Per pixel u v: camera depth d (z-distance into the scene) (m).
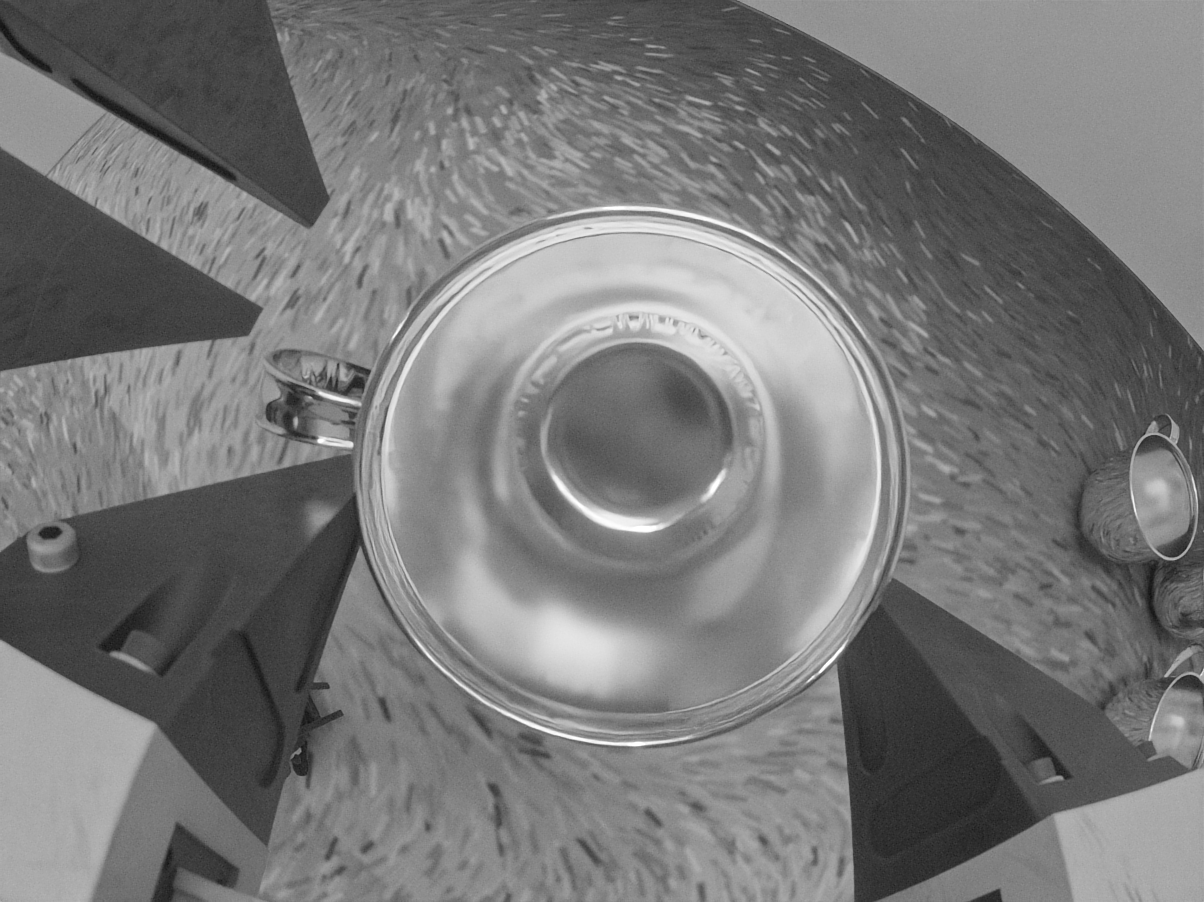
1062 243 0.365
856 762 0.078
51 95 0.332
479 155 0.366
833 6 0.382
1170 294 0.343
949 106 0.389
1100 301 0.351
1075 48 0.265
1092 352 0.336
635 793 0.257
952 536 0.296
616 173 0.362
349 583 0.284
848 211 0.359
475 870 0.242
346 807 0.249
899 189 0.368
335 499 0.076
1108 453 0.313
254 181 0.058
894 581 0.095
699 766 0.261
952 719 0.061
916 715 0.068
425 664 0.273
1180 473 0.249
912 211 0.363
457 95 0.385
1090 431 0.317
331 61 0.404
